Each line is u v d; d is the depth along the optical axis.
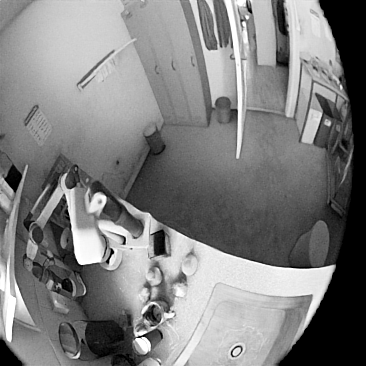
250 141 1.459
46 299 0.291
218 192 1.376
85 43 1.200
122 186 1.934
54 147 1.110
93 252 0.158
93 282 0.519
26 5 0.450
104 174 1.663
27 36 0.624
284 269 0.190
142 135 2.177
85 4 1.046
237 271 0.312
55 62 0.973
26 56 0.686
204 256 0.408
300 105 0.866
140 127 2.121
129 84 1.835
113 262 0.506
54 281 0.262
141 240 0.251
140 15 1.328
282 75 1.624
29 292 0.230
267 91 1.686
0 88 0.512
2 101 0.561
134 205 1.853
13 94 0.658
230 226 1.105
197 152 1.836
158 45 1.533
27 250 0.225
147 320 0.296
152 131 1.963
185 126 2.255
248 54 2.658
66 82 1.122
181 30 1.243
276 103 1.455
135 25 1.463
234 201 1.216
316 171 0.583
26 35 0.610
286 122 1.198
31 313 0.155
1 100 0.548
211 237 1.154
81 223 0.150
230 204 1.226
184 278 0.395
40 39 0.762
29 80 0.780
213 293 0.311
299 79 0.749
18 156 0.780
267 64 2.006
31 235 0.247
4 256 0.162
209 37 1.314
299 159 0.860
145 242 0.244
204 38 1.400
